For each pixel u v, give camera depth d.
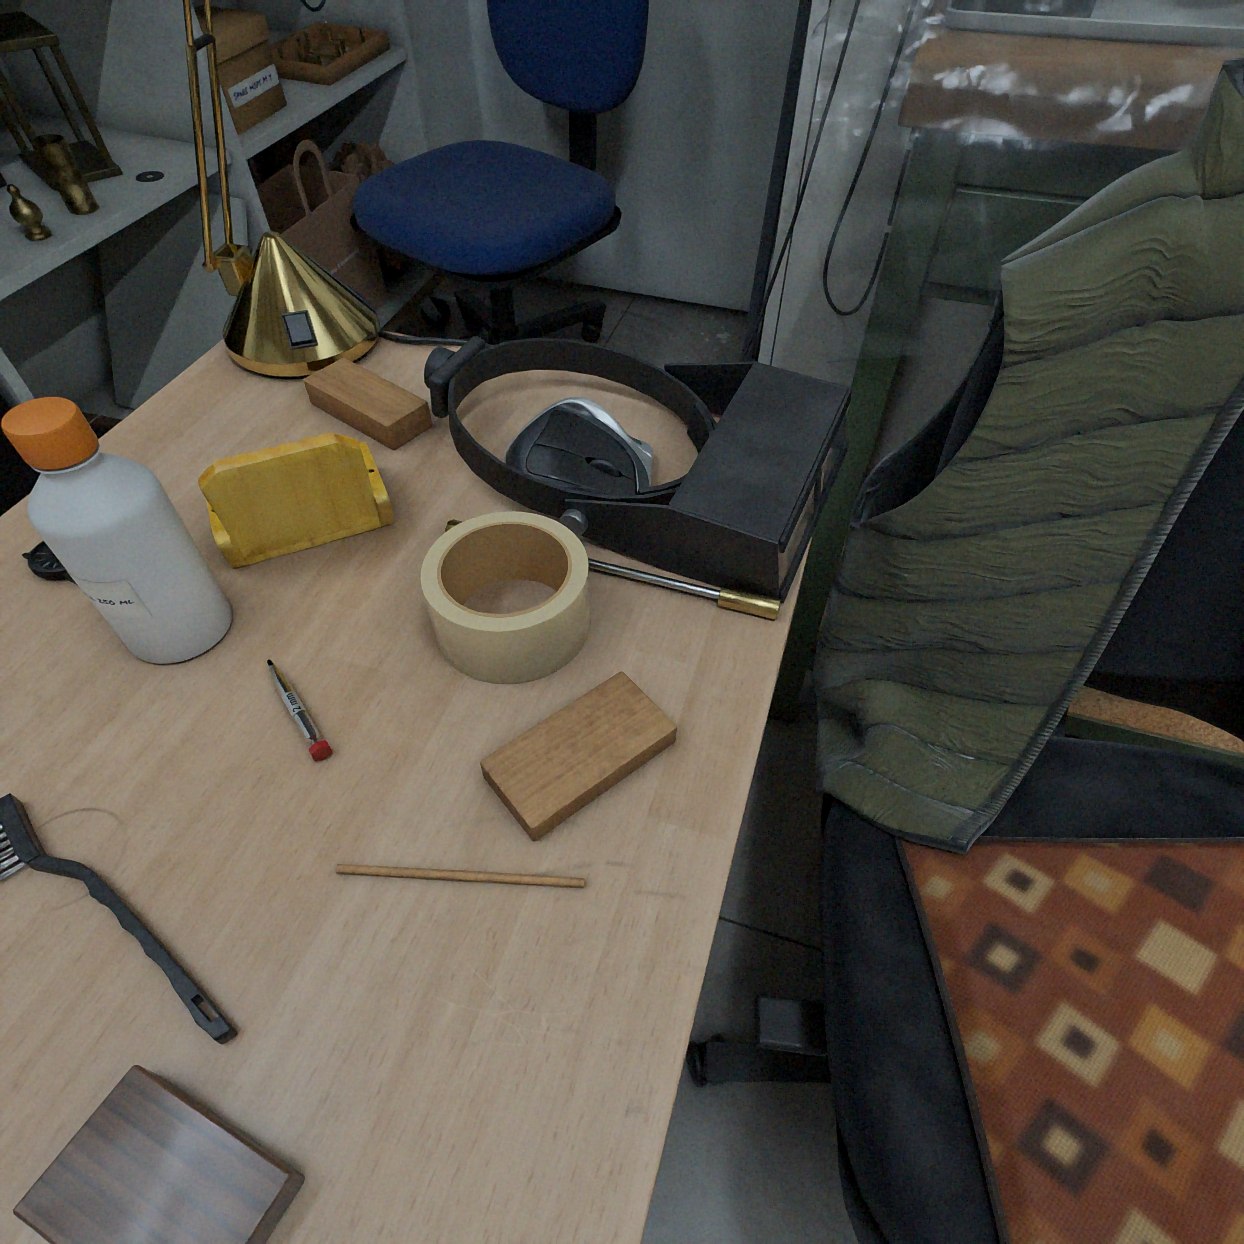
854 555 0.701
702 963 0.362
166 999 0.351
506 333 1.853
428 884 0.384
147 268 1.485
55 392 1.563
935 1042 0.603
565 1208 0.305
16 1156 0.316
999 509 0.596
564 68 1.621
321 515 0.510
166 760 0.427
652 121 1.923
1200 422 0.538
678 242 2.112
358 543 0.534
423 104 2.060
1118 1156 0.532
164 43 1.252
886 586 0.680
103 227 1.169
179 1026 0.345
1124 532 0.594
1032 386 0.536
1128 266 0.486
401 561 0.523
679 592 0.508
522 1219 0.303
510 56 1.683
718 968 1.093
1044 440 0.558
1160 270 0.484
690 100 1.868
